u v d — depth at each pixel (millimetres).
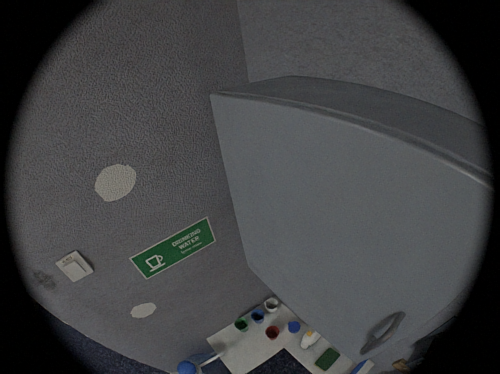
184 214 572
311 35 305
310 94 230
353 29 238
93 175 381
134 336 638
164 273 610
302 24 304
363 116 157
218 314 901
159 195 504
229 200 648
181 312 739
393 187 141
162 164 477
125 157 415
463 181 87
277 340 908
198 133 500
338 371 572
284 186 268
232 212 676
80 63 267
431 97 196
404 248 149
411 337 363
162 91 404
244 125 279
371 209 169
